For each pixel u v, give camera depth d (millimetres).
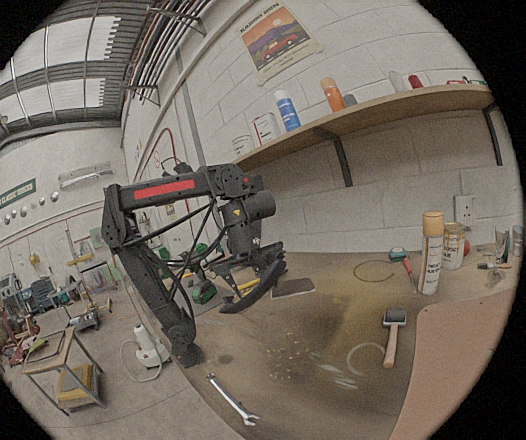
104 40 1389
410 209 467
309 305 472
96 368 925
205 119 1221
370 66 365
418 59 174
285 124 604
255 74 776
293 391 215
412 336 190
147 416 603
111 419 451
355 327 314
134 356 1329
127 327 1935
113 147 4612
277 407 189
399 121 393
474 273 150
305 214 862
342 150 600
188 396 855
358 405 128
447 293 202
